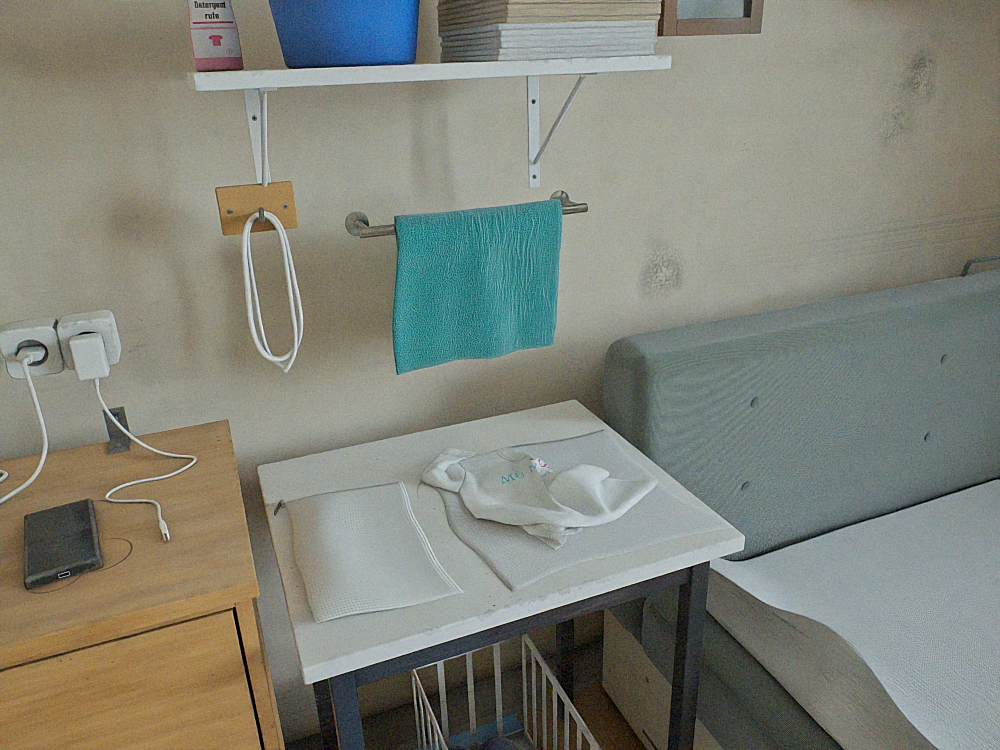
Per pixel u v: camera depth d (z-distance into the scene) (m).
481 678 1.807
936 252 1.882
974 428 1.674
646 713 1.546
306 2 0.874
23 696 0.798
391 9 0.898
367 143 1.276
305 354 1.364
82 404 1.251
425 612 0.910
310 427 1.417
